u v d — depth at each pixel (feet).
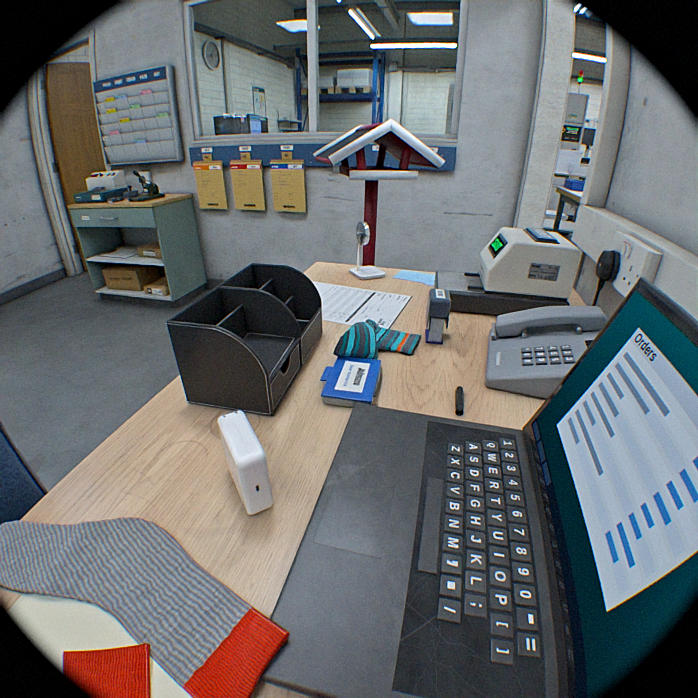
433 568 0.998
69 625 0.848
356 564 1.015
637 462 0.832
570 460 1.102
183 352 1.556
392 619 0.883
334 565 1.012
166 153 8.094
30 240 9.685
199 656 0.817
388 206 7.605
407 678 0.763
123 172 8.198
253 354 1.483
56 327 7.882
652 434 0.820
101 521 1.118
